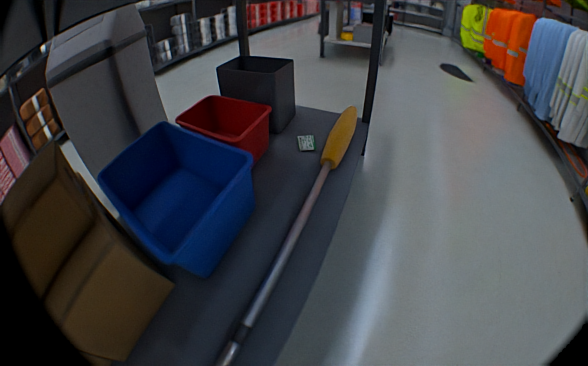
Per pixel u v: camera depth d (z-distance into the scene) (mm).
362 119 868
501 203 664
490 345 195
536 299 240
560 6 779
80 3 116
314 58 2182
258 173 628
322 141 767
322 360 287
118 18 373
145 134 490
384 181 833
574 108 589
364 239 620
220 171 520
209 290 315
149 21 1840
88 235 158
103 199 588
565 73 630
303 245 441
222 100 719
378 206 731
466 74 2109
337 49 2531
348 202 750
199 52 2382
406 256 553
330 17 2044
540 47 906
